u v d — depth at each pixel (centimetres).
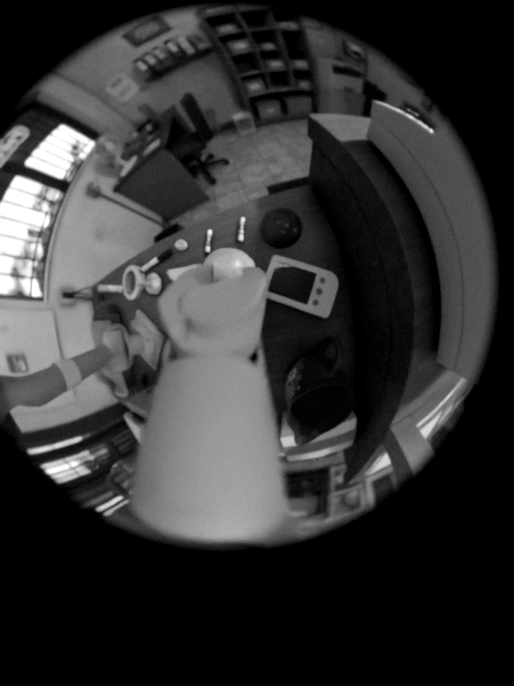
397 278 8.1
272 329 24.7
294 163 100.2
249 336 7.4
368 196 9.5
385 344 9.9
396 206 6.6
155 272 37.5
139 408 21.7
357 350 18.0
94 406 34.8
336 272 21.2
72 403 23.7
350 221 15.5
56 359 27.6
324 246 22.4
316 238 23.0
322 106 63.5
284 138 104.7
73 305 46.6
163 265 36.4
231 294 9.1
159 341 33.6
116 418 34.9
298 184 97.9
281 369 23.1
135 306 40.3
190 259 33.0
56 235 40.2
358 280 17.2
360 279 16.5
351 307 19.4
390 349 8.6
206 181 135.0
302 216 24.3
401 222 6.4
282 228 22.7
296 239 23.5
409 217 5.8
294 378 15.6
